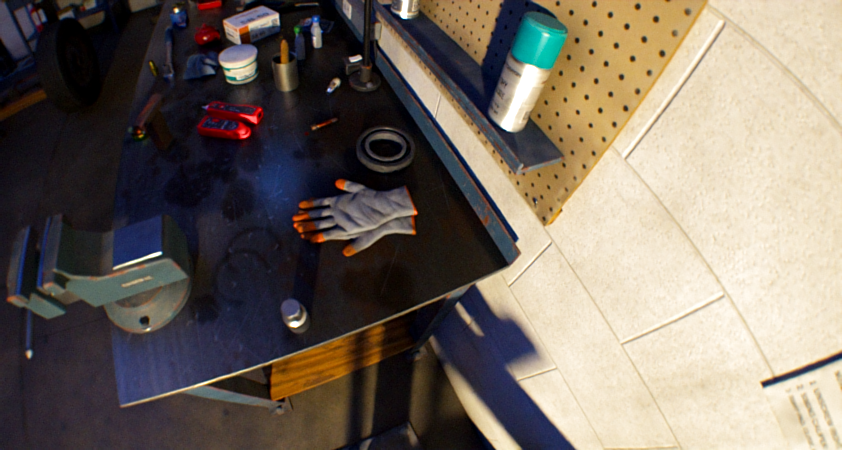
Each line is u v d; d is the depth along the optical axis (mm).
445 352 1228
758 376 240
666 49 259
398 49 842
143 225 412
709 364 302
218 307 483
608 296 446
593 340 494
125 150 622
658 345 375
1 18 1606
